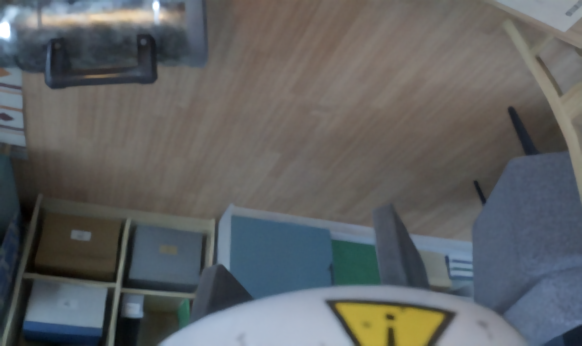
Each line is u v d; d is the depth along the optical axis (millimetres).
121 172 2028
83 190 2147
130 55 996
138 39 955
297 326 55
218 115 1718
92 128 1746
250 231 2276
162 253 2307
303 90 1621
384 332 51
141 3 941
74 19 914
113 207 2305
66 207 2174
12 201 1890
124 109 1661
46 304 1958
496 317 58
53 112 1651
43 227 2320
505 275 1558
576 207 1436
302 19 1352
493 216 1768
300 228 2411
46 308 1950
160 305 2324
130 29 950
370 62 1519
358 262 2573
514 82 1638
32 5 886
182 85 1569
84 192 2164
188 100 1637
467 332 53
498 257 1663
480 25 1401
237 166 2034
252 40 1412
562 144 2009
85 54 965
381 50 1475
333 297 58
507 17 1376
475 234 2032
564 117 1127
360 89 1632
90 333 1979
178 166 2009
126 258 2531
